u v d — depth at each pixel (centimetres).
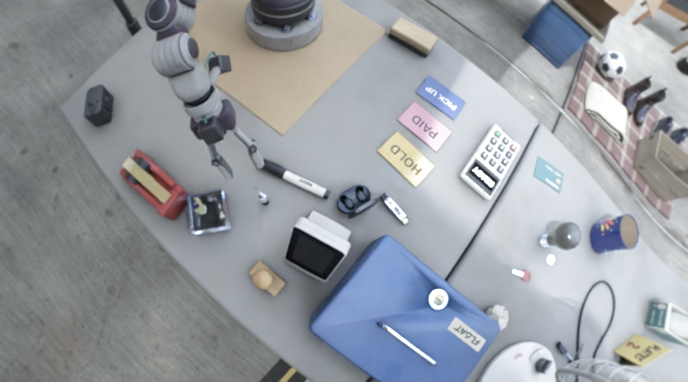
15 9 140.1
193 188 53.6
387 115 61.7
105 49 139.3
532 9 186.6
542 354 49.8
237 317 49.0
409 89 64.0
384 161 59.1
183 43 27.0
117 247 115.3
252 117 58.4
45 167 118.4
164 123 56.1
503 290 55.1
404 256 45.3
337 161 58.0
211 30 62.9
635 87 168.5
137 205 51.4
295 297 50.9
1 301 100.6
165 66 27.6
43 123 123.9
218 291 49.6
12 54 132.0
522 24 178.8
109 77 57.3
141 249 116.8
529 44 173.8
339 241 38.7
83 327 103.1
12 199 112.1
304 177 56.5
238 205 53.8
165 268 116.4
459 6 173.6
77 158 122.2
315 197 55.8
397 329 42.4
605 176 155.2
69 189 117.9
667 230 152.9
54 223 112.6
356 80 63.1
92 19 144.1
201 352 109.4
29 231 109.6
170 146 55.1
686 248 151.2
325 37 65.2
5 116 122.2
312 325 41.4
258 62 61.7
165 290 114.0
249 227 53.1
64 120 126.0
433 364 38.8
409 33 64.1
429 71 66.0
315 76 62.2
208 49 61.4
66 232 112.7
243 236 52.6
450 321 43.4
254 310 49.6
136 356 104.2
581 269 58.2
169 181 50.2
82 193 118.5
